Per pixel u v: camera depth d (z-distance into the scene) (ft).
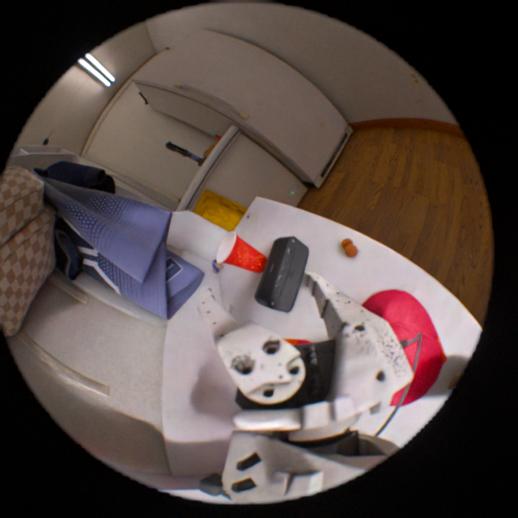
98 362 0.377
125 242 0.572
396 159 1.395
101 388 0.263
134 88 1.904
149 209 0.823
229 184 3.191
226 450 0.247
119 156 3.228
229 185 3.202
